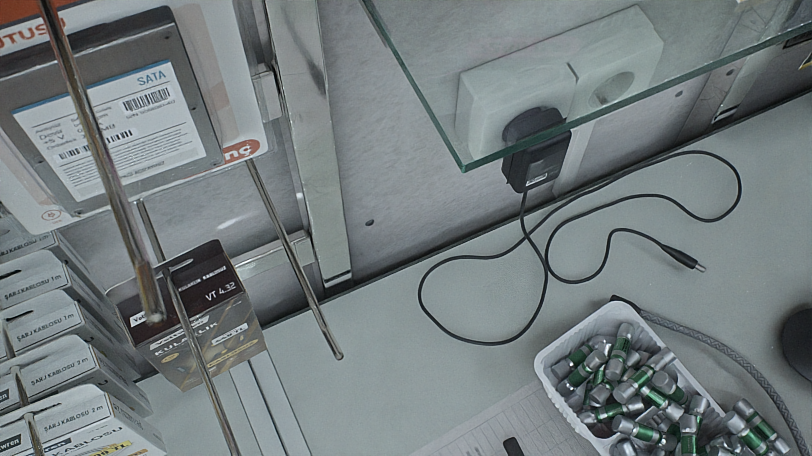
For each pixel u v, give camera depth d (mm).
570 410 693
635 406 695
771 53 799
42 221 382
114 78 304
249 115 378
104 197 367
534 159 638
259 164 619
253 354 621
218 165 382
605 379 703
